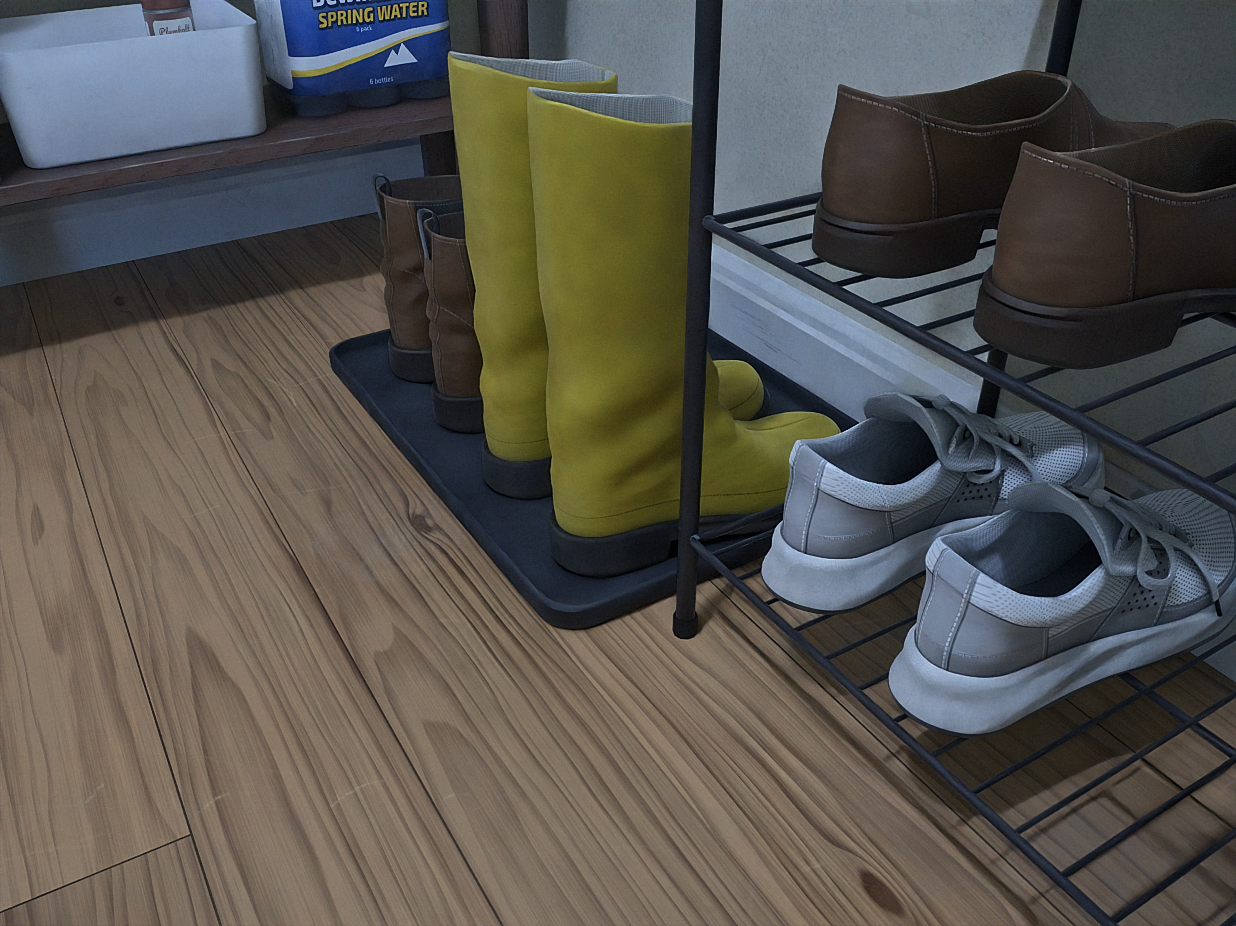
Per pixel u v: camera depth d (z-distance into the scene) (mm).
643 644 744
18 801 630
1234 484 683
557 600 777
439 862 595
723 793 635
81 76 986
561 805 628
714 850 601
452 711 692
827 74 900
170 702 699
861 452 665
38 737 673
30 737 673
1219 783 636
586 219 640
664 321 700
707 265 598
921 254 500
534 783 642
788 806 626
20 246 1269
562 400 725
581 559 786
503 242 757
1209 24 611
